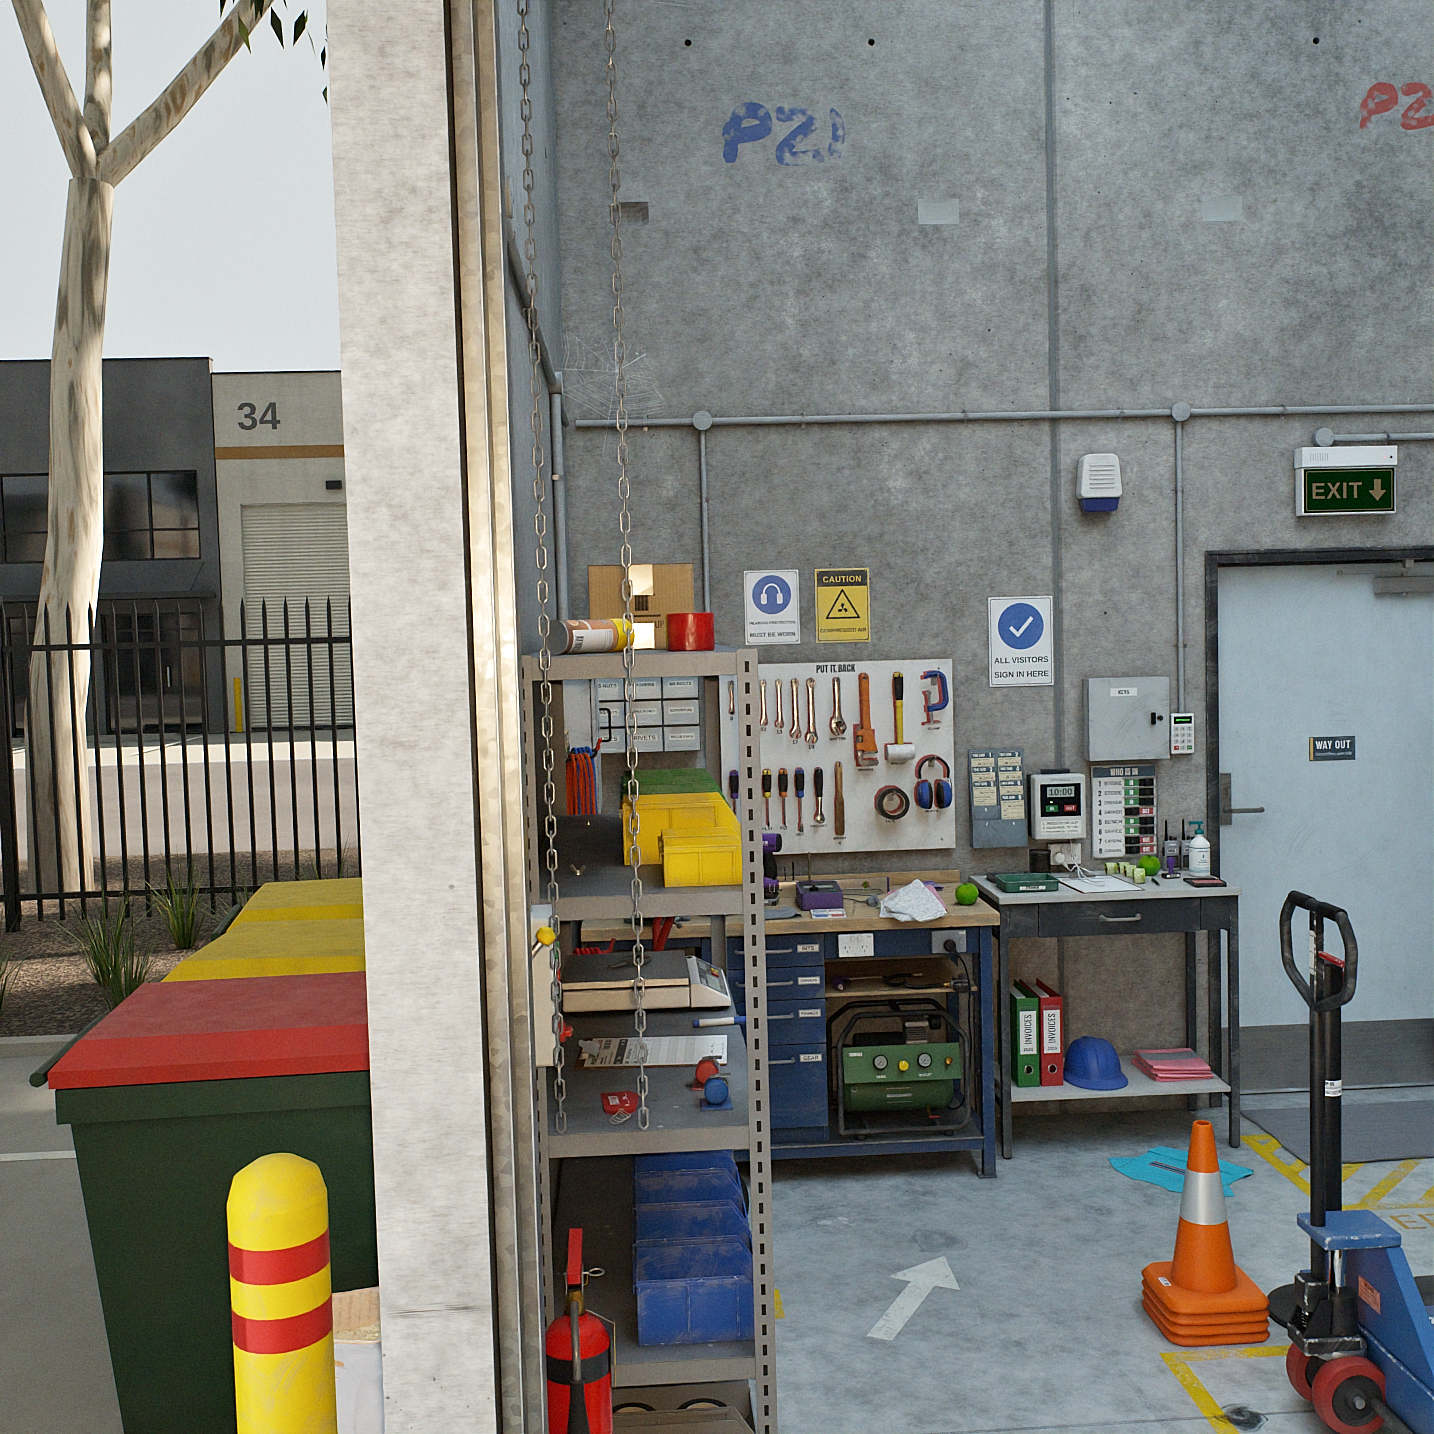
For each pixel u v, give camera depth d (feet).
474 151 6.590
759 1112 8.854
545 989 8.039
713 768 12.673
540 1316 6.652
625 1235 10.781
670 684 17.247
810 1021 16.152
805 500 17.750
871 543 17.828
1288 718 18.604
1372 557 18.203
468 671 6.512
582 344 17.484
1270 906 18.724
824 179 17.554
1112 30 17.669
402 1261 6.614
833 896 16.490
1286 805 18.664
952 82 17.585
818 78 17.484
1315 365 18.046
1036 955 18.236
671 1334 9.114
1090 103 17.700
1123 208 17.794
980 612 17.957
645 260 17.476
